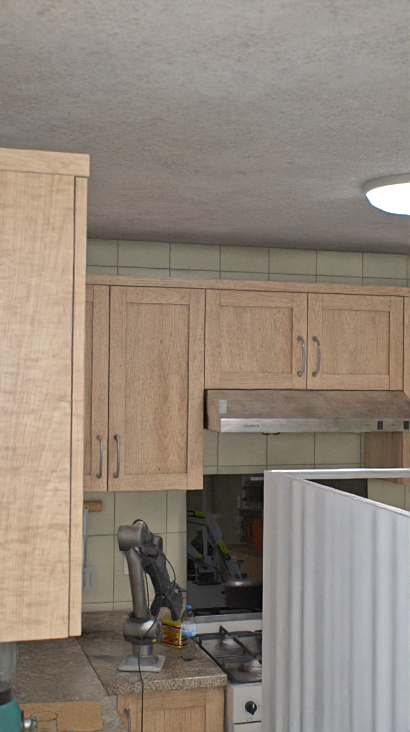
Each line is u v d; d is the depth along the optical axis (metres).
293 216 3.009
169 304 3.312
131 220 3.124
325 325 3.476
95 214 3.015
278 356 3.423
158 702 2.997
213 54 1.498
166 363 3.307
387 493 3.884
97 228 3.305
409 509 3.911
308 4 1.292
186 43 1.450
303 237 3.462
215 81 1.635
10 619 1.424
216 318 3.351
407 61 1.520
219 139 2.037
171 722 3.016
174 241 3.605
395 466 3.600
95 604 3.544
